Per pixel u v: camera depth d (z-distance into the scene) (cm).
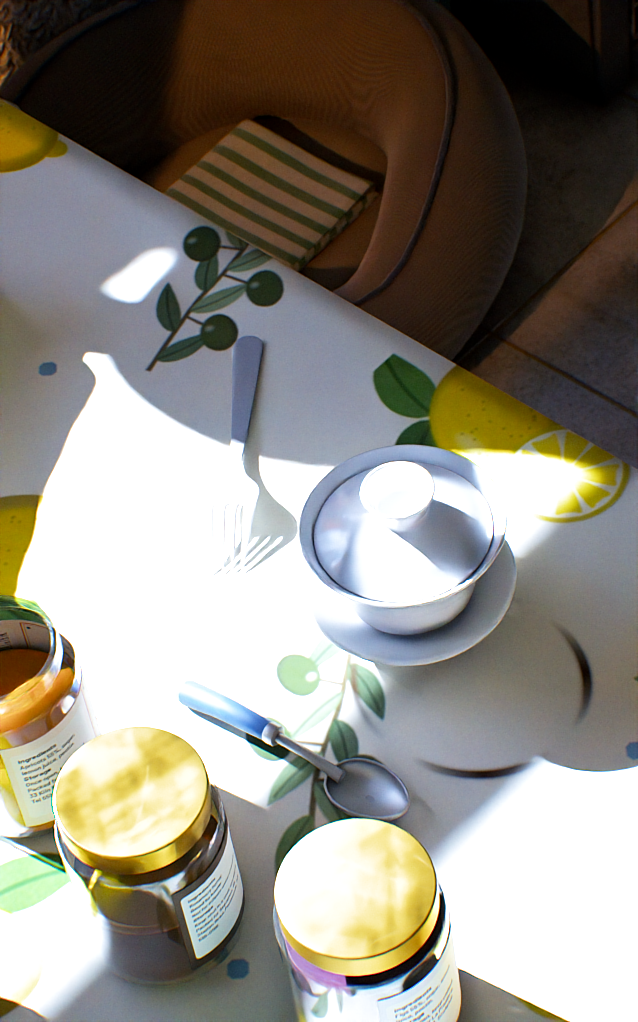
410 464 124.4
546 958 117.3
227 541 134.7
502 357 244.7
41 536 136.3
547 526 133.0
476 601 128.3
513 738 124.9
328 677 128.5
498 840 121.4
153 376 142.7
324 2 250.5
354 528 124.7
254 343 143.2
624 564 130.9
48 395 142.7
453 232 236.4
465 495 125.8
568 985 116.3
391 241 237.8
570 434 136.7
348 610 128.9
